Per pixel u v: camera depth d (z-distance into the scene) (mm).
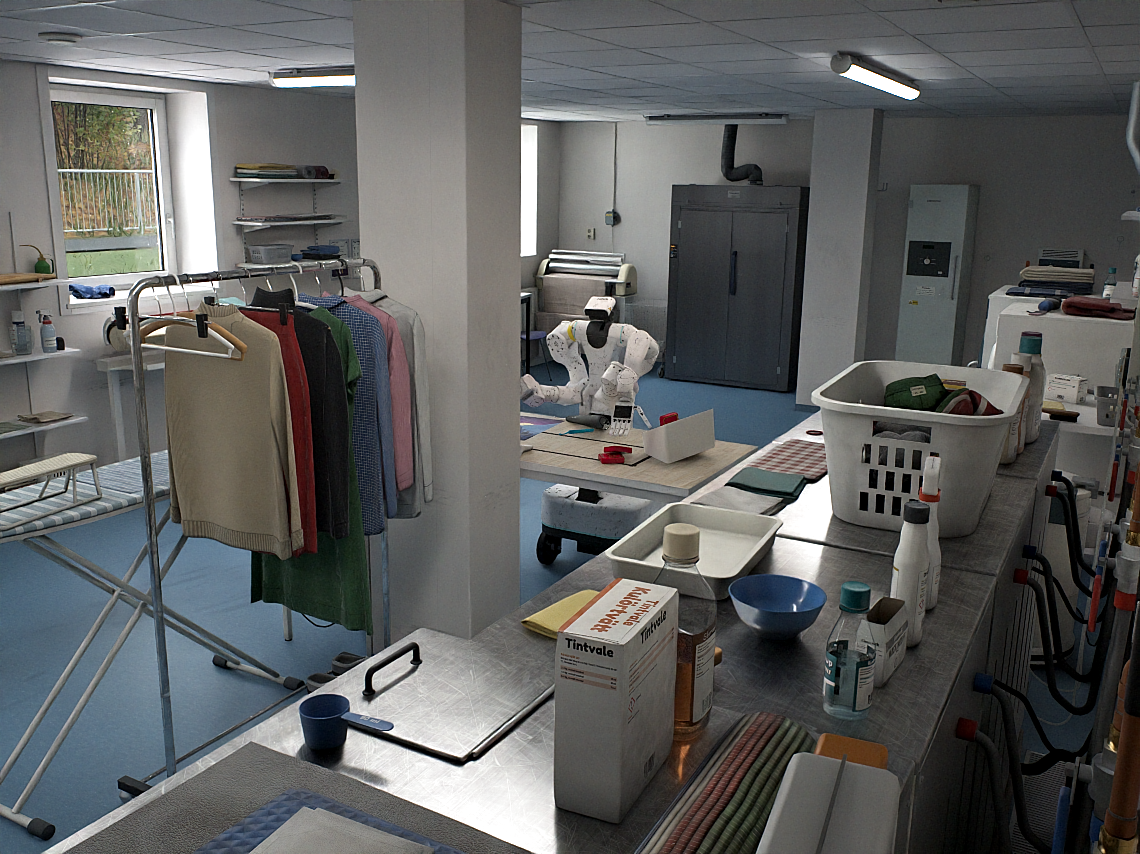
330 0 3421
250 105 6891
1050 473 2915
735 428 7911
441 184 3373
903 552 1529
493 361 3602
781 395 9170
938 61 4814
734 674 1459
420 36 3301
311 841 961
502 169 3501
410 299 3526
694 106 7960
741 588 1633
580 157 10394
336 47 4650
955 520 2021
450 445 3566
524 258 10123
